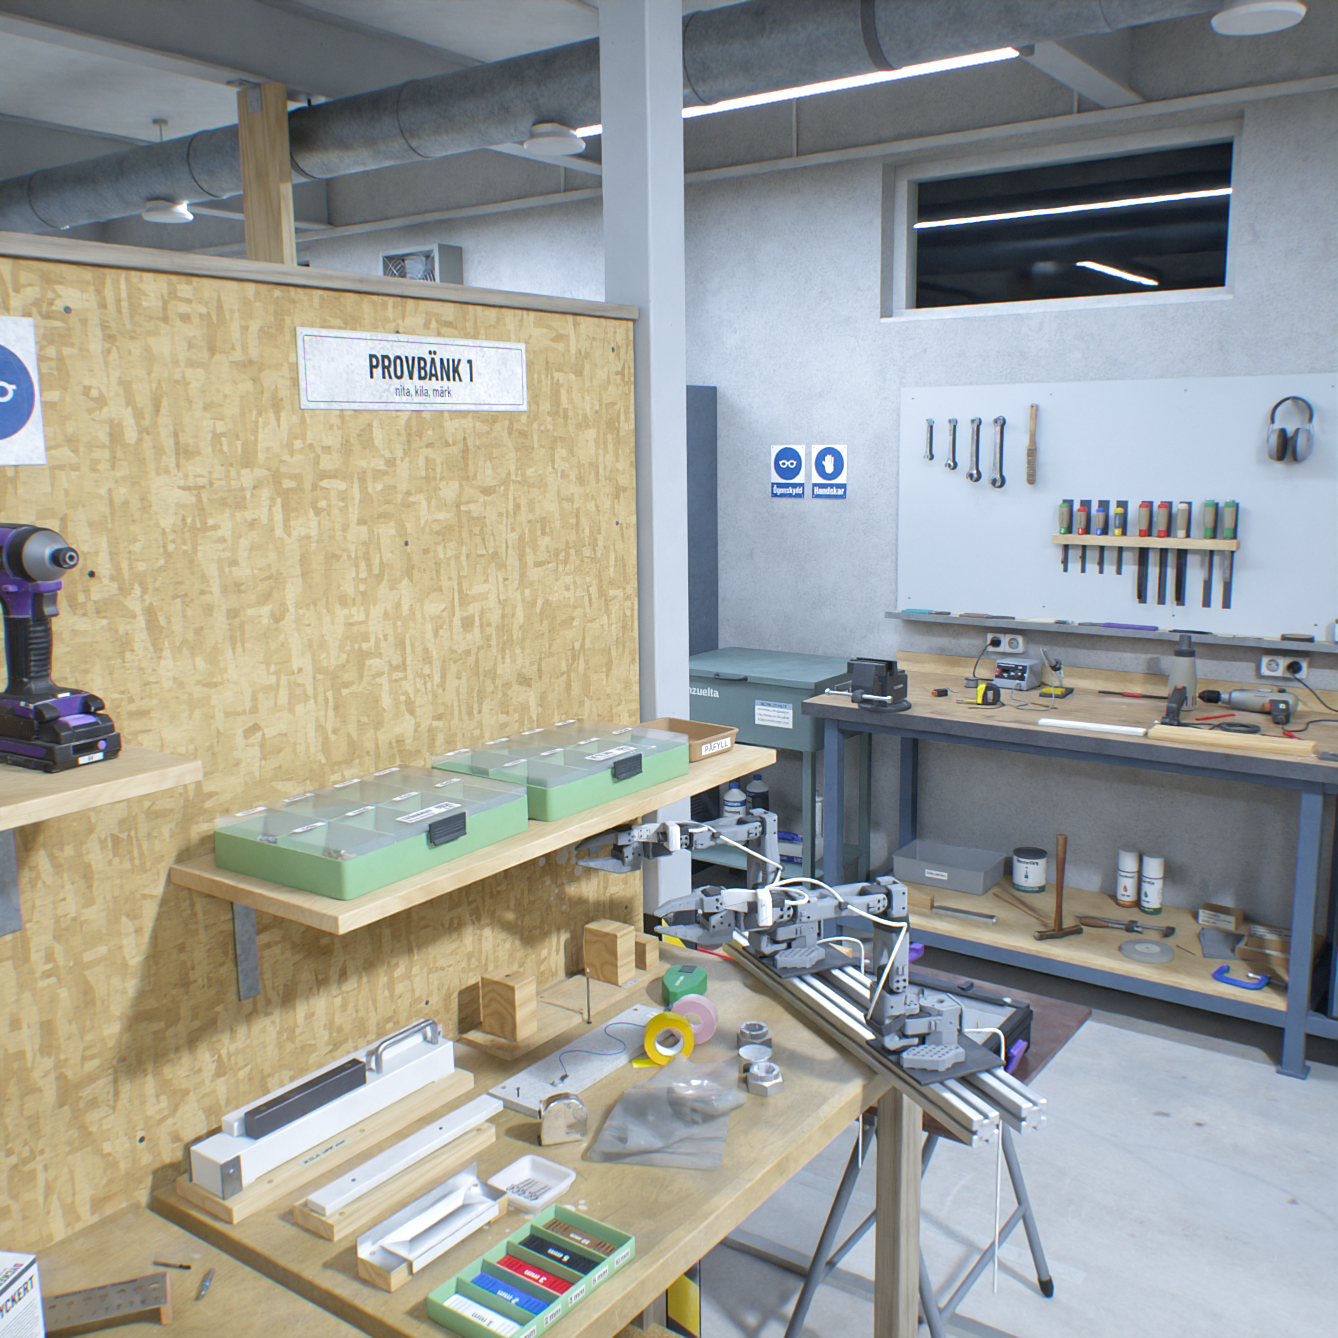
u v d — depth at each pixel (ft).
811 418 16.145
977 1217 9.771
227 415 5.091
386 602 5.840
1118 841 14.668
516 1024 6.249
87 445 4.638
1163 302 13.548
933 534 15.319
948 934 13.696
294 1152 5.210
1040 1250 8.827
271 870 4.843
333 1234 4.787
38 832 4.620
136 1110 5.041
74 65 14.255
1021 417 14.501
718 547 17.232
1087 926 13.738
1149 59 13.281
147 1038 5.052
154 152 13.833
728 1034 6.411
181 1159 5.227
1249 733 12.284
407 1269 4.549
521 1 12.370
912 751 15.701
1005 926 13.769
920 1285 7.641
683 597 7.535
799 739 14.843
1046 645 14.821
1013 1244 9.440
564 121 10.830
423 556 5.996
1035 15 8.416
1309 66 12.463
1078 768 14.814
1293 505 13.020
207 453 5.034
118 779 4.033
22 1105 4.663
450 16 12.781
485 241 18.803
